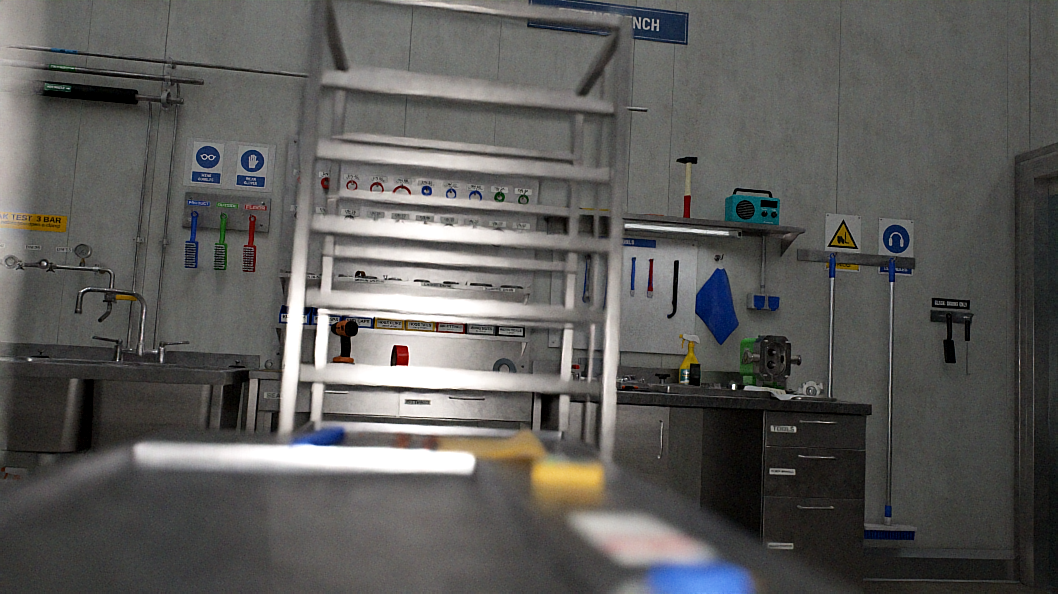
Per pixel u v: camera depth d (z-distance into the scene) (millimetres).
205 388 2964
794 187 4090
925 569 3983
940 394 4122
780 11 4153
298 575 497
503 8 1534
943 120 4245
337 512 694
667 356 3922
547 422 3350
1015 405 4172
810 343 4038
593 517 742
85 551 525
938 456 4094
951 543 4068
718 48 4086
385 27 3840
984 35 4320
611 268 1526
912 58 4246
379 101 3808
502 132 3886
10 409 2863
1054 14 4395
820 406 3193
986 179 4256
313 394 1857
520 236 1527
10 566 483
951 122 4251
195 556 527
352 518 673
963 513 4090
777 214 3893
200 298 3620
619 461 3078
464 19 3901
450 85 1529
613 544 635
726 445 3553
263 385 3166
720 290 3919
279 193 3707
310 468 926
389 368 1886
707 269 3987
